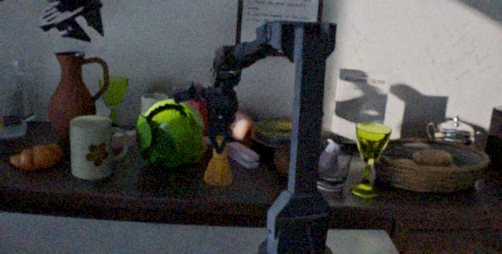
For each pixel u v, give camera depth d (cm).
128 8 150.0
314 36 77.7
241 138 150.3
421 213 117.9
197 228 109.1
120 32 151.9
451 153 141.8
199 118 126.6
